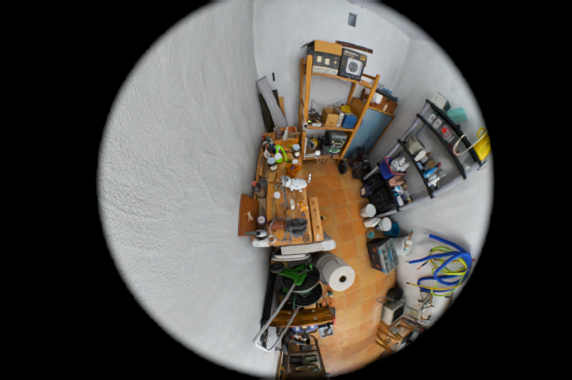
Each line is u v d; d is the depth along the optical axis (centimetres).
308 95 86.5
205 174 33.2
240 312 23.6
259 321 31.3
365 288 89.5
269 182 90.1
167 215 14.1
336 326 54.3
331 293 88.4
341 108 123.9
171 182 16.8
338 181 188.8
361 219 151.6
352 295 86.7
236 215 55.5
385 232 128.7
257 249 77.7
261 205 84.2
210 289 18.1
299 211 77.7
